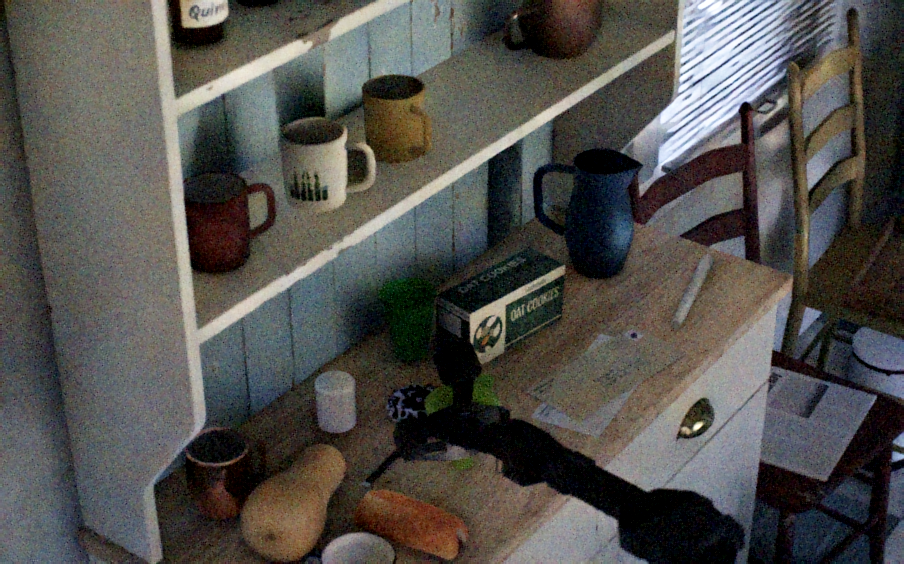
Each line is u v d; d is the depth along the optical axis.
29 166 1.845
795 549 3.398
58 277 1.902
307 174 2.010
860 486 3.576
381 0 1.909
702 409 2.497
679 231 3.365
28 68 1.770
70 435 2.035
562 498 2.173
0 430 1.941
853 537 3.113
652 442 2.409
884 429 3.007
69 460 2.058
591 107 2.714
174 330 1.802
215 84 1.717
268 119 2.155
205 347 2.188
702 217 3.440
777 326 3.973
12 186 1.844
